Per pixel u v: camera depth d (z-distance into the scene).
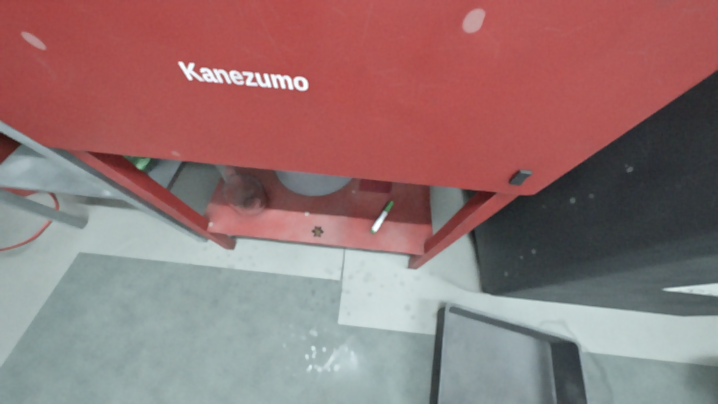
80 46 0.212
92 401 0.691
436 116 0.241
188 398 0.701
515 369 0.760
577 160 0.277
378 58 0.195
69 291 0.832
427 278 0.895
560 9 0.155
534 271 0.592
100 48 0.212
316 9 0.169
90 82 0.247
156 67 0.223
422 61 0.194
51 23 0.196
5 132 0.394
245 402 0.701
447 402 0.714
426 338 0.798
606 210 0.437
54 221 0.869
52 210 0.842
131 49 0.210
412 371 0.752
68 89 0.258
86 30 0.199
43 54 0.223
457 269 0.915
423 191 0.832
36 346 0.751
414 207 0.799
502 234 0.734
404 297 0.859
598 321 0.841
